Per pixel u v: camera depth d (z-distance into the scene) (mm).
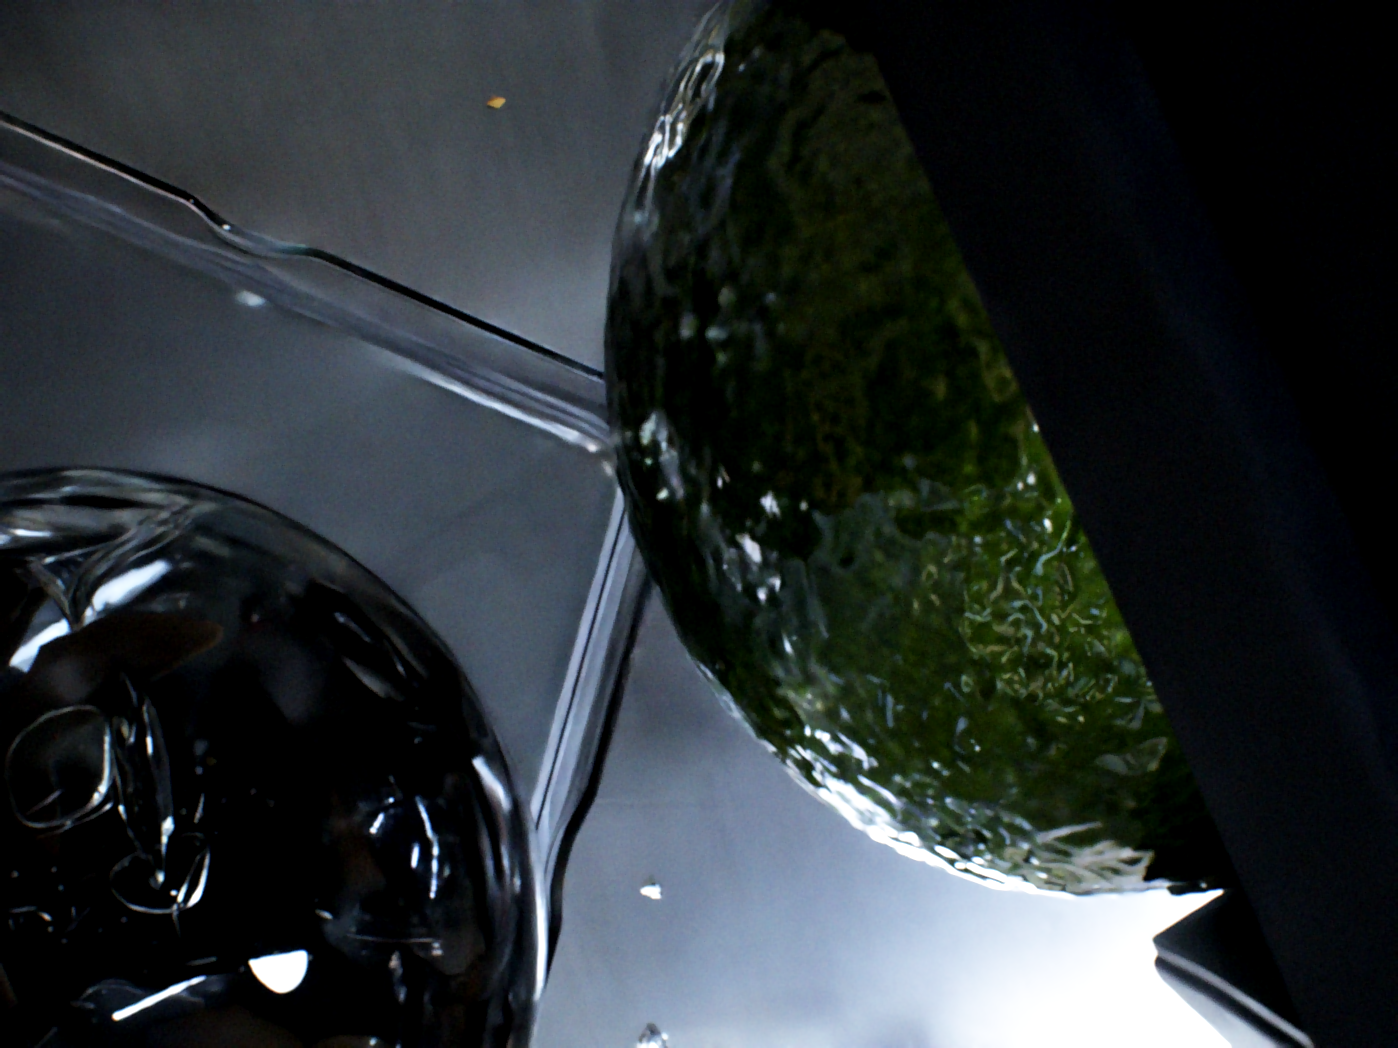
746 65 148
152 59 293
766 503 144
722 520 147
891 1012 301
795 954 298
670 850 294
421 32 309
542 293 306
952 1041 303
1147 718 139
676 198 150
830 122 142
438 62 309
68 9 290
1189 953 144
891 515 139
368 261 298
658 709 298
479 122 309
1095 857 148
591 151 315
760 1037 293
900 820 151
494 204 307
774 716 152
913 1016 302
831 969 299
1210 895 324
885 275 138
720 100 149
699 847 296
